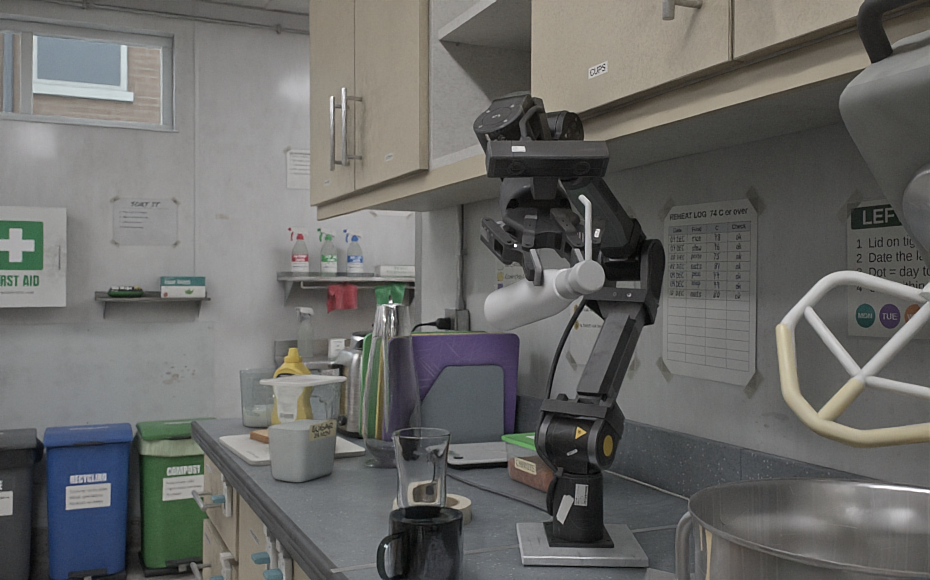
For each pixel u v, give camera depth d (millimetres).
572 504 1093
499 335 1832
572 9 1110
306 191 4506
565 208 944
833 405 503
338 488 1454
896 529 605
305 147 4506
